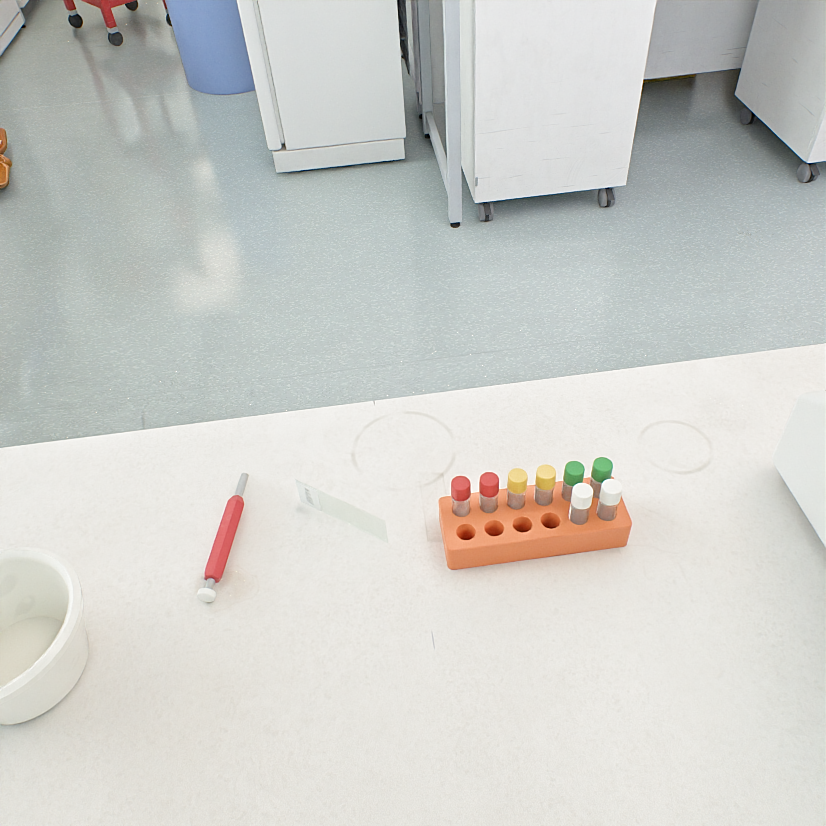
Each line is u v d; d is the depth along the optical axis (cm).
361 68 251.2
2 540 53.5
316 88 254.0
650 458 55.3
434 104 312.4
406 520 52.6
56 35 397.7
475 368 196.1
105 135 308.7
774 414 57.7
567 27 203.2
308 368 199.9
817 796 38.9
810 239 228.2
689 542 50.0
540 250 232.7
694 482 53.5
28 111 329.9
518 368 195.1
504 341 203.1
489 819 38.9
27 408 195.0
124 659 46.4
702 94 303.6
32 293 231.7
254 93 330.8
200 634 47.3
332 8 237.2
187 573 50.6
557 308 211.9
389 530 52.1
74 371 204.4
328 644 46.3
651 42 279.1
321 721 43.0
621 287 217.0
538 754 41.0
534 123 221.3
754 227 234.6
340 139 267.7
